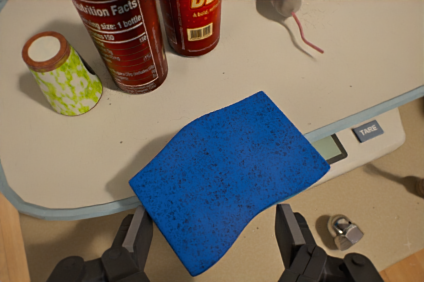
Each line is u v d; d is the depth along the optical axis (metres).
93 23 0.192
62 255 0.264
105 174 0.226
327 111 0.238
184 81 0.276
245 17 0.309
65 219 0.203
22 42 0.284
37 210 0.206
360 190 0.290
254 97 0.189
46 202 0.213
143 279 0.115
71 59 0.222
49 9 0.294
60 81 0.224
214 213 0.165
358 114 0.225
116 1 0.176
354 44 0.292
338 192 0.289
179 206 0.165
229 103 0.261
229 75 0.278
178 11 0.236
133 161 0.232
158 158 0.174
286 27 0.304
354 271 0.124
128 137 0.248
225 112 0.185
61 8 0.296
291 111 0.246
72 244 0.268
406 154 0.305
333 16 0.311
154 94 0.270
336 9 0.315
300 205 0.284
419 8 0.313
